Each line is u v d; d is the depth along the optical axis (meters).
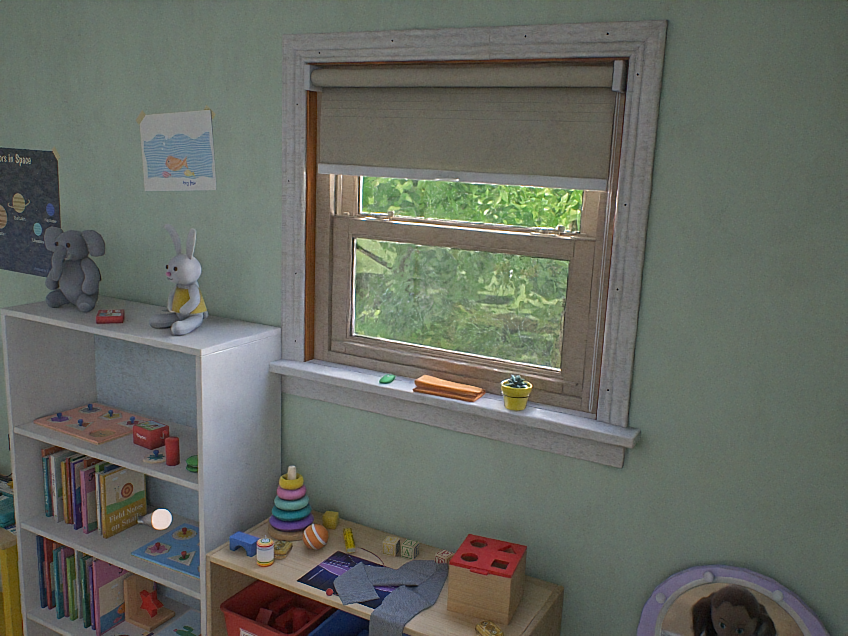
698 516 1.690
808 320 1.524
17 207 2.613
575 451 1.784
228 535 2.056
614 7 1.602
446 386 1.877
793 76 1.469
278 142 2.060
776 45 1.474
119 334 2.003
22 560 2.379
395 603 1.745
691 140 1.573
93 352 2.504
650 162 1.601
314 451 2.172
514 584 1.697
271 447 2.166
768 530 1.625
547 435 1.811
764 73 1.491
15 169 2.586
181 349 1.906
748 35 1.494
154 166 2.285
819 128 1.462
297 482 2.009
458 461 1.955
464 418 1.909
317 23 1.944
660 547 1.742
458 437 1.944
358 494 2.123
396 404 1.997
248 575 2.063
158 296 2.365
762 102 1.501
